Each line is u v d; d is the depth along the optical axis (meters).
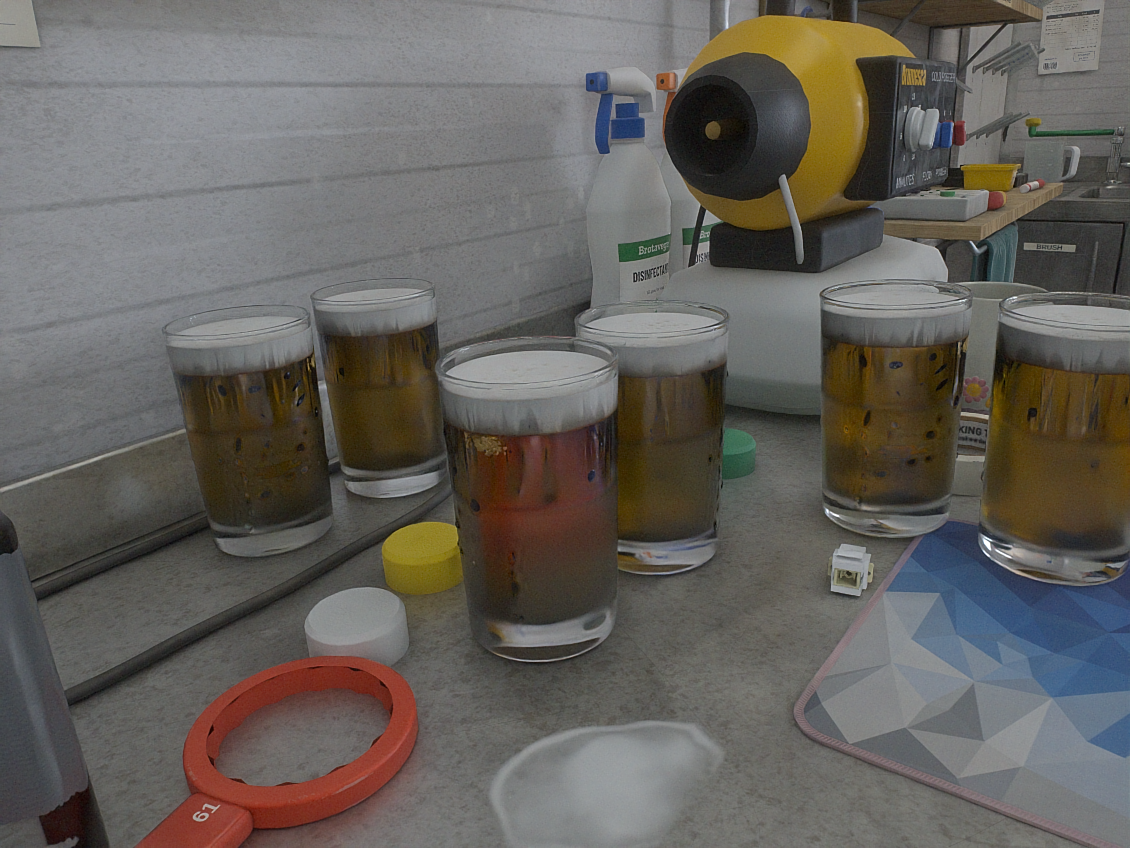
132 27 0.504
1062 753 0.316
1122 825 0.282
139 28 0.508
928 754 0.319
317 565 0.472
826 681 0.363
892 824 0.290
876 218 0.741
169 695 0.377
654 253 0.844
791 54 0.586
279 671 0.371
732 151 0.613
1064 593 0.419
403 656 0.398
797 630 0.403
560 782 0.317
